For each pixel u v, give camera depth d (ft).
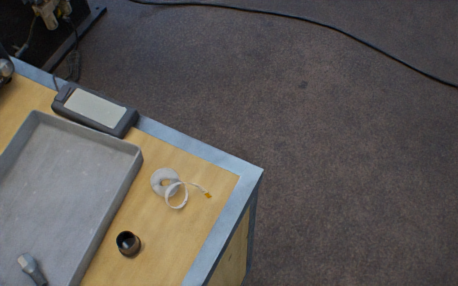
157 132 2.332
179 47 5.656
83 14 5.746
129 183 2.142
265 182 4.721
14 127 2.362
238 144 4.950
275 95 5.271
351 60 5.524
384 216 4.515
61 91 2.359
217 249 2.023
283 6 5.998
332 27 5.747
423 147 4.905
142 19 5.911
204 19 5.893
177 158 2.259
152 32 5.791
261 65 5.495
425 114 5.120
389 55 5.516
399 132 5.004
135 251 1.971
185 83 5.372
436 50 5.602
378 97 5.244
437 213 4.520
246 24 5.838
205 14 5.938
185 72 5.455
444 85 5.326
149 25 5.854
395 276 4.212
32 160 2.246
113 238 2.055
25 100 2.450
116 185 2.174
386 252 4.330
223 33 5.764
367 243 4.379
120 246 1.922
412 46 5.635
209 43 5.682
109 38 5.753
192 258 2.006
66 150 2.273
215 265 2.063
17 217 2.093
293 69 5.460
